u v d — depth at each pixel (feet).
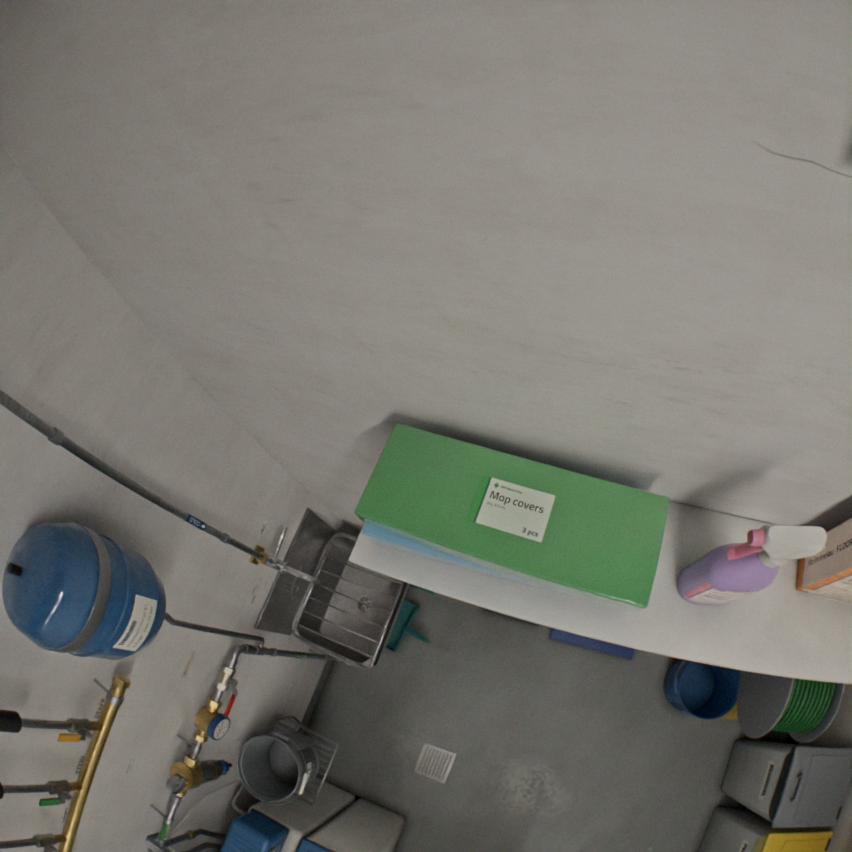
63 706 2.178
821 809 2.695
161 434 2.870
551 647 6.136
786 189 0.723
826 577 1.486
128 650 2.020
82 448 2.143
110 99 1.082
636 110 0.742
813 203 0.712
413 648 6.482
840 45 0.428
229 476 3.641
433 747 5.645
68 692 2.230
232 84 0.969
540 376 1.644
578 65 0.709
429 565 2.170
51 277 1.887
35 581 1.615
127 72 0.979
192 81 0.981
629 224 0.980
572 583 1.675
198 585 3.460
